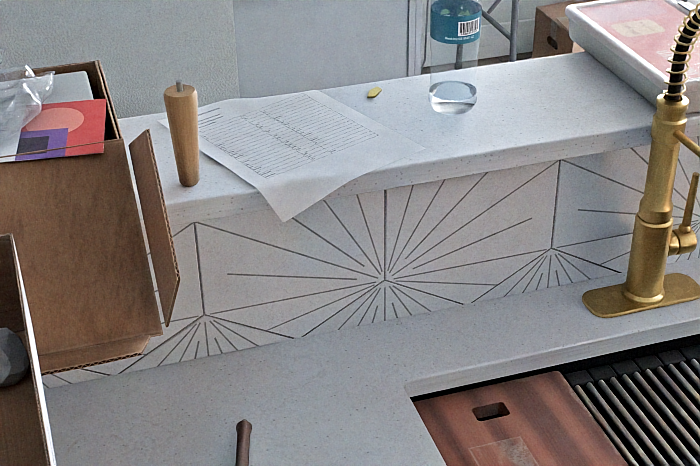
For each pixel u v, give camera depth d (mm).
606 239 1534
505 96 1484
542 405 1395
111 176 1188
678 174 1512
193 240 1334
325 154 1353
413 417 1328
